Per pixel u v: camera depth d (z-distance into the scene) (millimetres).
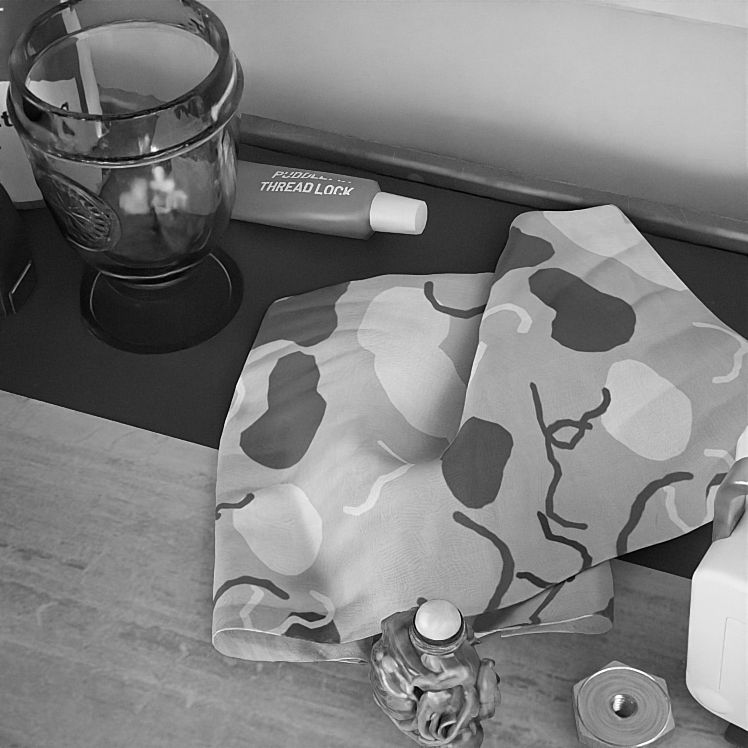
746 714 543
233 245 734
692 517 618
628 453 636
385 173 766
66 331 701
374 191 721
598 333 660
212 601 604
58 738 567
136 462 650
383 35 786
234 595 588
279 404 654
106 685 581
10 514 634
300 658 583
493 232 735
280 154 776
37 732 569
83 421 665
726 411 643
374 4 776
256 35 813
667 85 748
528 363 639
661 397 649
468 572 592
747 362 662
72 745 565
